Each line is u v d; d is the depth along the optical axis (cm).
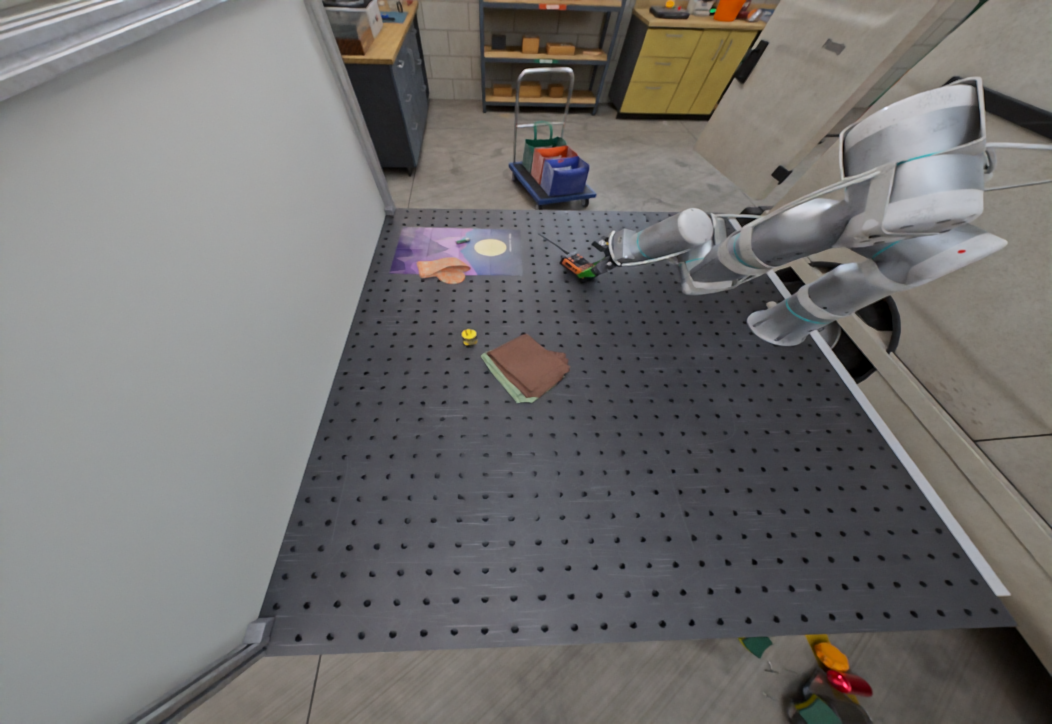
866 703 105.4
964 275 98.3
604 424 74.9
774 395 80.7
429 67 357.2
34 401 27.6
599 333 90.2
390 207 117.3
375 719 99.9
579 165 241.6
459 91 380.4
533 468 68.7
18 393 26.7
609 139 339.3
